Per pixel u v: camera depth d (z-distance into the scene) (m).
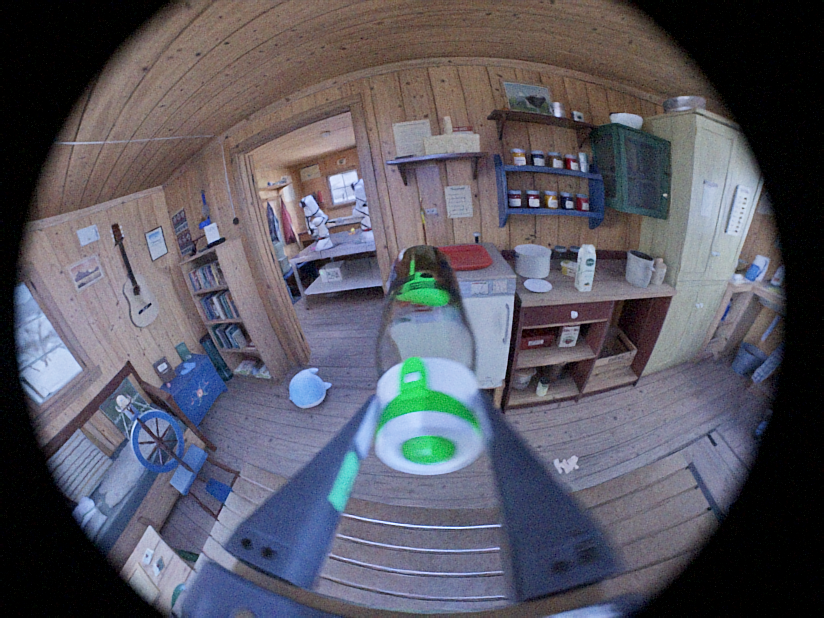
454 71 0.889
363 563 0.300
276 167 3.354
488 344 1.077
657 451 0.709
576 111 0.845
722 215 0.467
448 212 1.361
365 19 0.435
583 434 1.108
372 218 1.429
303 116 1.107
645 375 1.242
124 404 0.562
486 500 0.962
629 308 1.338
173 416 1.113
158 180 1.189
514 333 1.185
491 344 1.075
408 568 0.285
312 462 0.084
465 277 0.938
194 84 0.438
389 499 1.066
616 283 0.993
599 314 0.993
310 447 1.419
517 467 0.069
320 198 4.202
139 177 0.877
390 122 1.123
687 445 0.591
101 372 0.783
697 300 0.792
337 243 2.936
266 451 1.378
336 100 1.047
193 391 1.536
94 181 0.481
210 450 1.323
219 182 1.372
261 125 1.143
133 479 0.547
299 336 2.152
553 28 0.372
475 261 1.070
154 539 0.317
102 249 0.821
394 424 0.119
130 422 0.856
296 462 1.310
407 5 0.368
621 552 0.159
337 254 2.826
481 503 0.953
